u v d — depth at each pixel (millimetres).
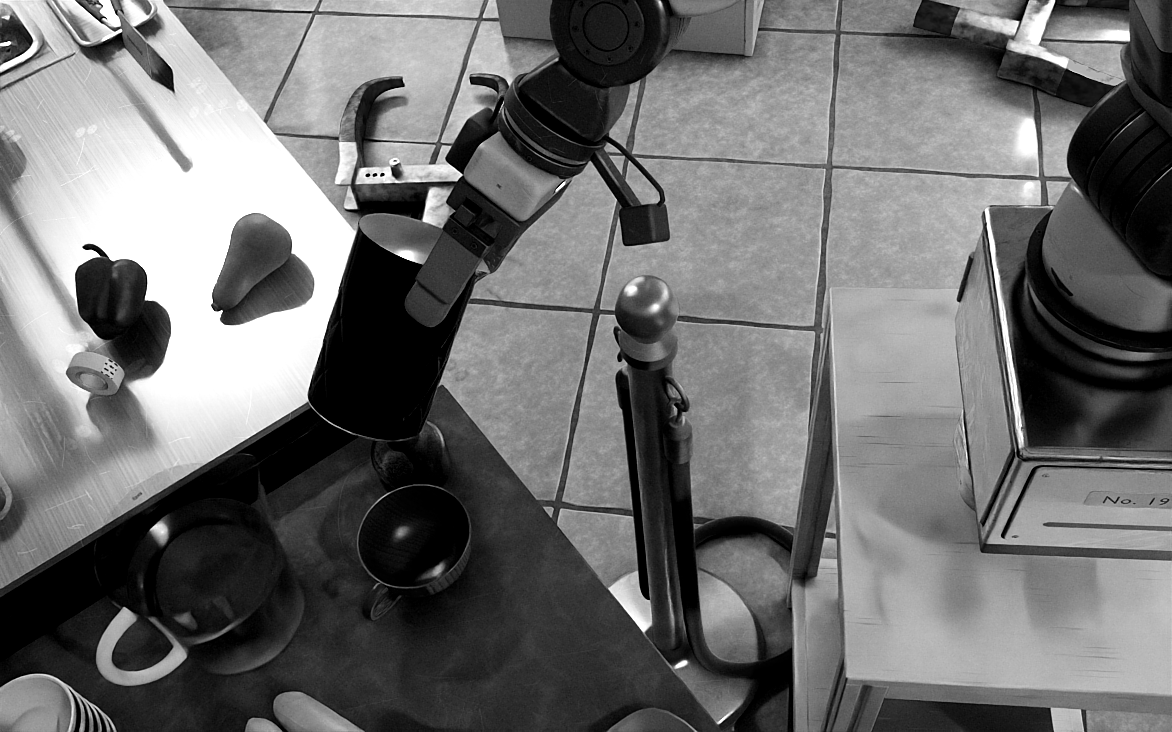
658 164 2546
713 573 1981
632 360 1170
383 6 2955
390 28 2902
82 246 1256
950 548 1081
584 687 1064
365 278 763
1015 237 980
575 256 2417
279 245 1274
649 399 1231
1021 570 1062
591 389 2221
